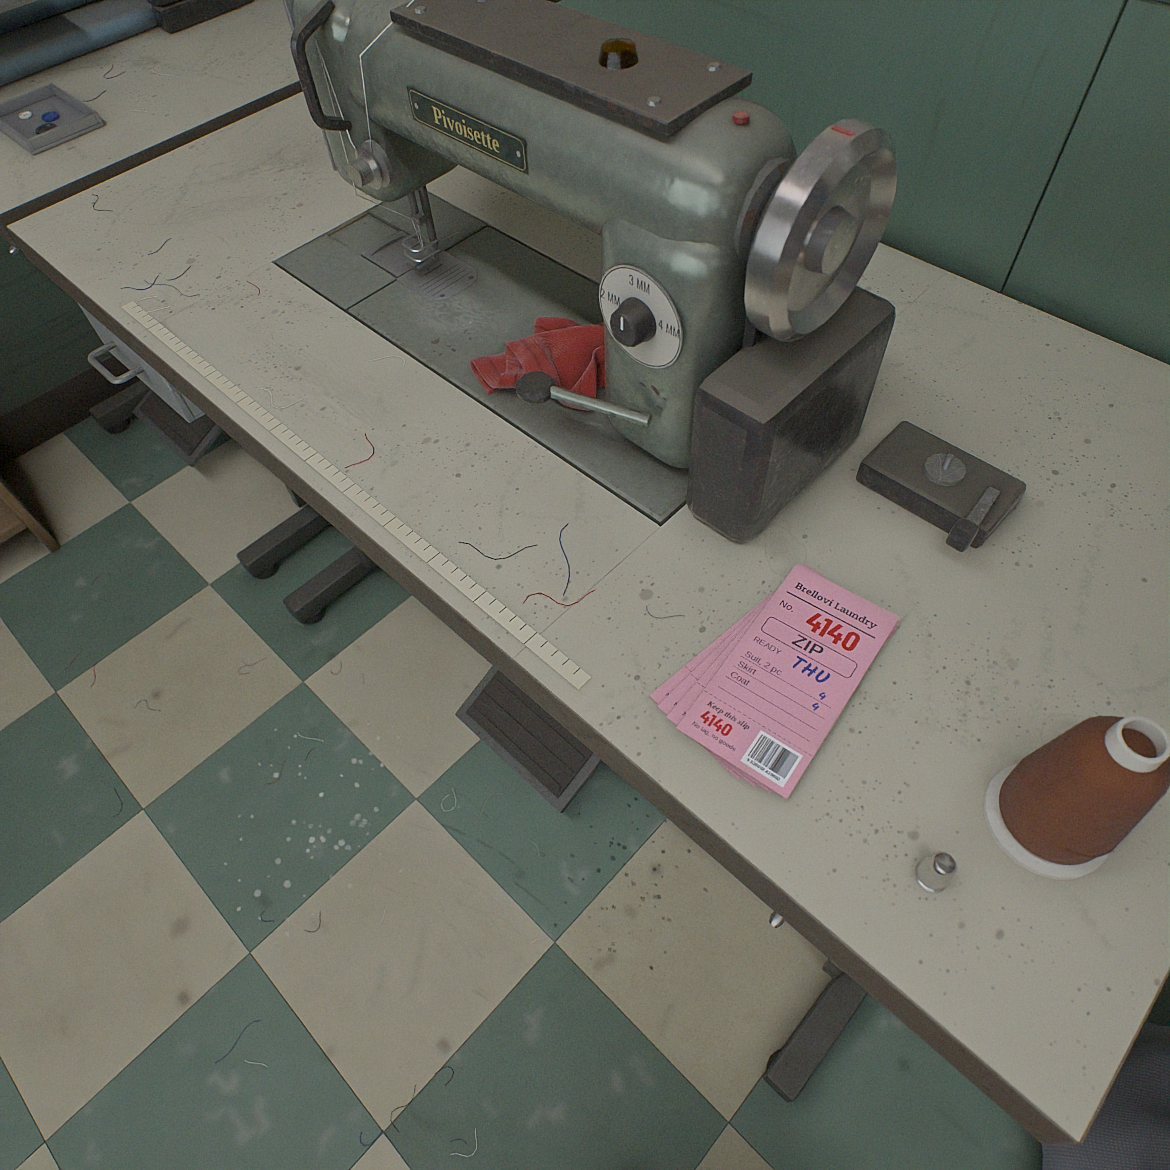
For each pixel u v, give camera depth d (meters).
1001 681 0.510
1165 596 0.540
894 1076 1.036
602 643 0.539
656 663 0.528
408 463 0.641
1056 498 0.592
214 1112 1.047
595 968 1.124
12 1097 1.067
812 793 0.474
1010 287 0.731
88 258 0.825
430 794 1.279
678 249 0.468
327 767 1.312
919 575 0.558
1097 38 0.578
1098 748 0.381
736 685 0.510
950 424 0.639
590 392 0.663
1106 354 0.677
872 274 0.752
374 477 0.634
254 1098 1.054
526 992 1.111
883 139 0.422
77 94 1.040
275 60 1.071
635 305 0.505
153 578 1.549
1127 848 0.449
